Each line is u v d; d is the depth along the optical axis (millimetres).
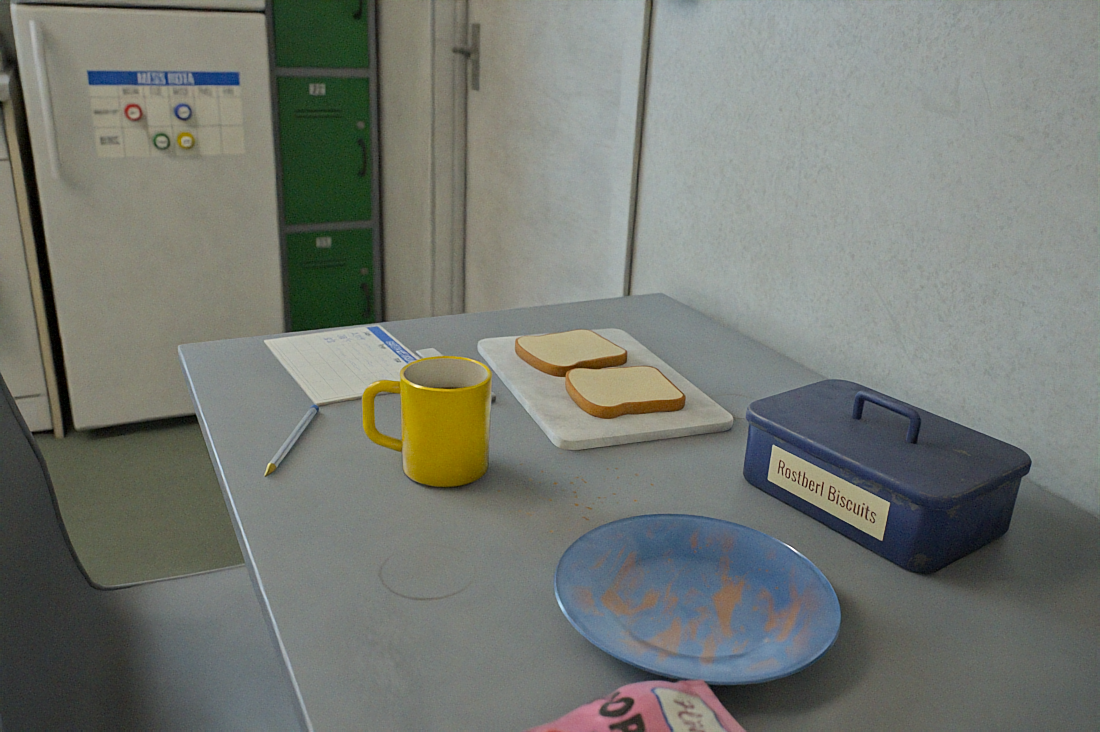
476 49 2189
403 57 2442
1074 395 863
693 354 1178
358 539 747
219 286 2454
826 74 1094
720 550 735
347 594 678
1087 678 628
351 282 2812
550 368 1059
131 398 2452
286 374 1058
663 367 1101
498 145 2155
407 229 2589
